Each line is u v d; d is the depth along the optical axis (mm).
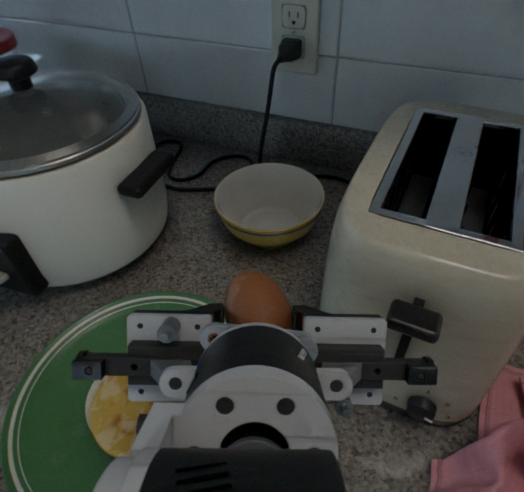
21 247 418
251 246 549
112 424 356
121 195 440
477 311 266
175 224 585
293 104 652
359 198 311
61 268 450
